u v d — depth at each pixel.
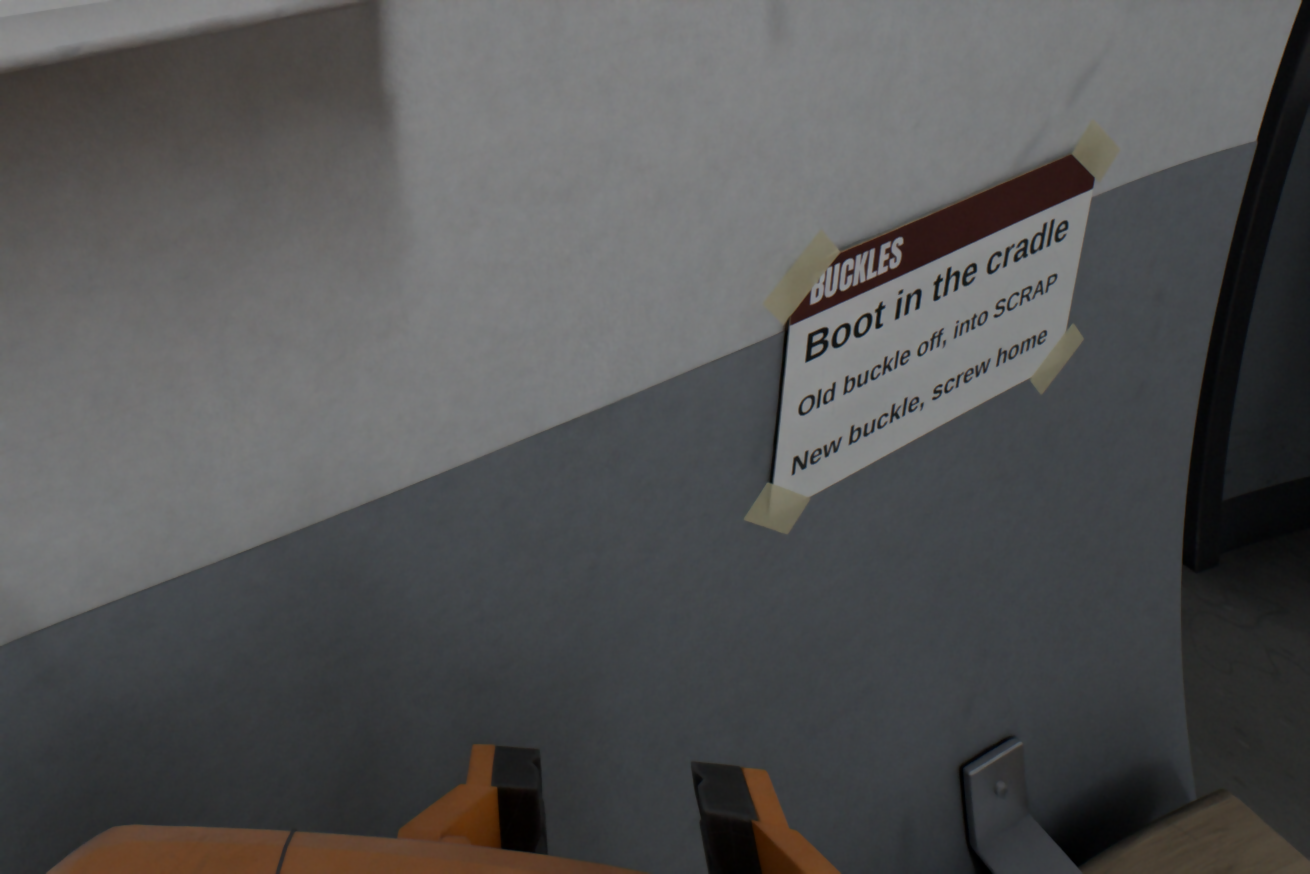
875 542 0.447
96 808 0.290
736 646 0.420
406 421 0.303
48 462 0.254
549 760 0.383
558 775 0.388
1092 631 0.556
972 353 0.434
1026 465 0.490
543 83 0.291
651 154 0.317
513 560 0.341
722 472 0.380
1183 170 0.477
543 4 0.283
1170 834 0.561
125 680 0.283
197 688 0.295
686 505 0.376
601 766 0.399
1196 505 1.668
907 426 0.427
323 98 0.260
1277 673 1.600
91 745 0.284
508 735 0.368
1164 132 0.461
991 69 0.386
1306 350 1.684
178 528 0.277
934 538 0.470
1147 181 0.466
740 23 0.319
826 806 0.483
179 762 0.300
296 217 0.266
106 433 0.259
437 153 0.281
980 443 0.465
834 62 0.344
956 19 0.368
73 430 0.254
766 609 0.422
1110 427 0.516
